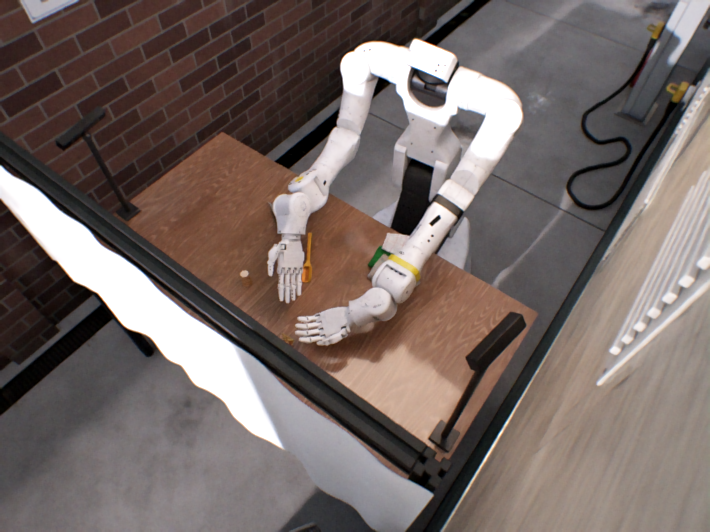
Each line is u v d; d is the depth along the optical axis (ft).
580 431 1.428
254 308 4.908
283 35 8.360
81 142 6.342
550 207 9.004
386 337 4.740
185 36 6.794
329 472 3.201
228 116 8.304
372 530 6.013
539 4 13.102
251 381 2.824
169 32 6.556
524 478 1.825
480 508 2.475
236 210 5.627
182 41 6.797
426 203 5.820
